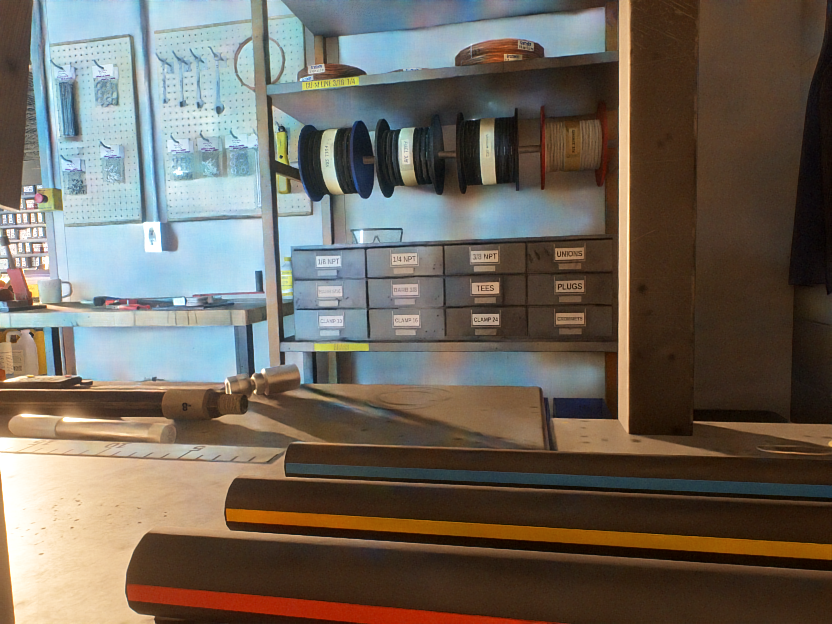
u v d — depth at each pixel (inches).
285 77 82.84
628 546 7.01
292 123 83.28
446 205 81.08
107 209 90.49
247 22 83.08
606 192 74.37
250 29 83.19
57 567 7.55
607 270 57.99
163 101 84.63
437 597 5.45
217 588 5.89
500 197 79.53
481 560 5.64
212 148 84.34
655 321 14.17
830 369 64.77
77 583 7.14
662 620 5.05
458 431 15.10
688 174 13.71
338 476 9.90
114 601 6.73
